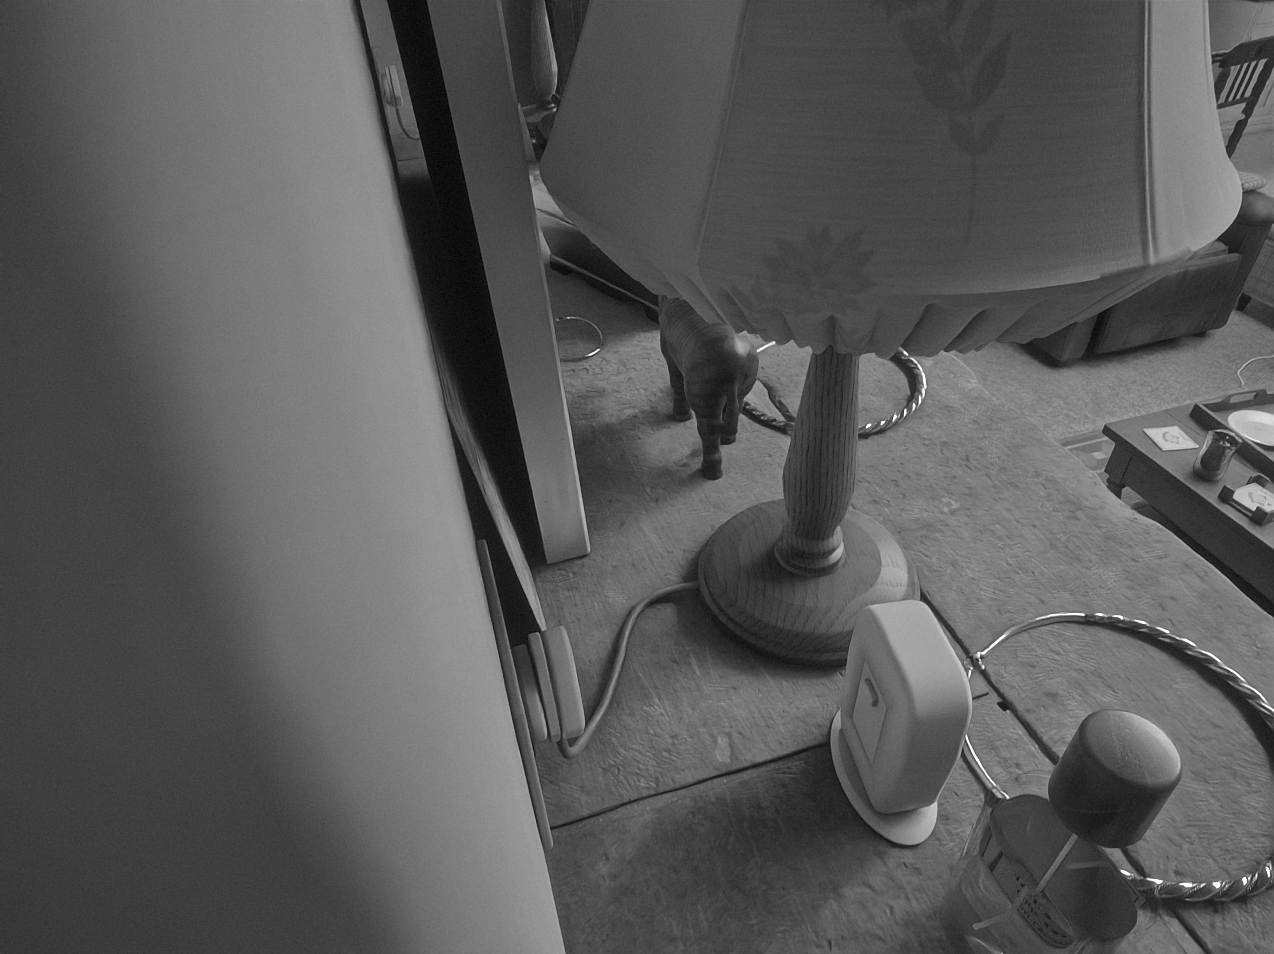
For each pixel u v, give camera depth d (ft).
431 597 0.293
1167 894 1.331
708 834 1.463
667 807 1.513
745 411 2.516
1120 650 1.747
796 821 1.475
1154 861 1.395
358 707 0.265
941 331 0.979
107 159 0.190
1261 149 17.657
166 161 0.197
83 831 0.241
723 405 2.173
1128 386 10.627
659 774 1.559
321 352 0.230
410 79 3.277
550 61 4.809
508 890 0.411
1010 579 1.921
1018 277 0.898
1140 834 0.939
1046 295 0.912
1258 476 6.680
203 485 0.219
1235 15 17.092
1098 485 2.183
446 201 2.696
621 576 1.979
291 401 0.228
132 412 0.205
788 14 0.868
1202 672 1.695
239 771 0.247
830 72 0.875
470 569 0.543
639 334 2.930
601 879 1.405
